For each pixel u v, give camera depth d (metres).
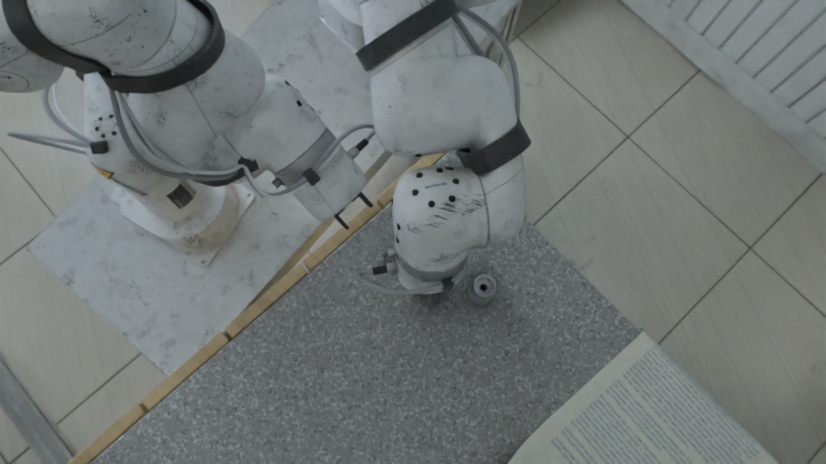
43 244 0.881
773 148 1.813
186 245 0.840
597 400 0.697
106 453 0.678
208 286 0.866
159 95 0.510
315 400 0.695
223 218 0.837
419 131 0.526
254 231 0.888
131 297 0.861
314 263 0.740
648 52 1.897
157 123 0.533
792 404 1.617
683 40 1.861
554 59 1.888
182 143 0.550
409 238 0.551
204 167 0.595
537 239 0.748
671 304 1.686
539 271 0.737
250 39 0.973
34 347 1.643
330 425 0.688
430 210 0.533
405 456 0.680
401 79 0.516
